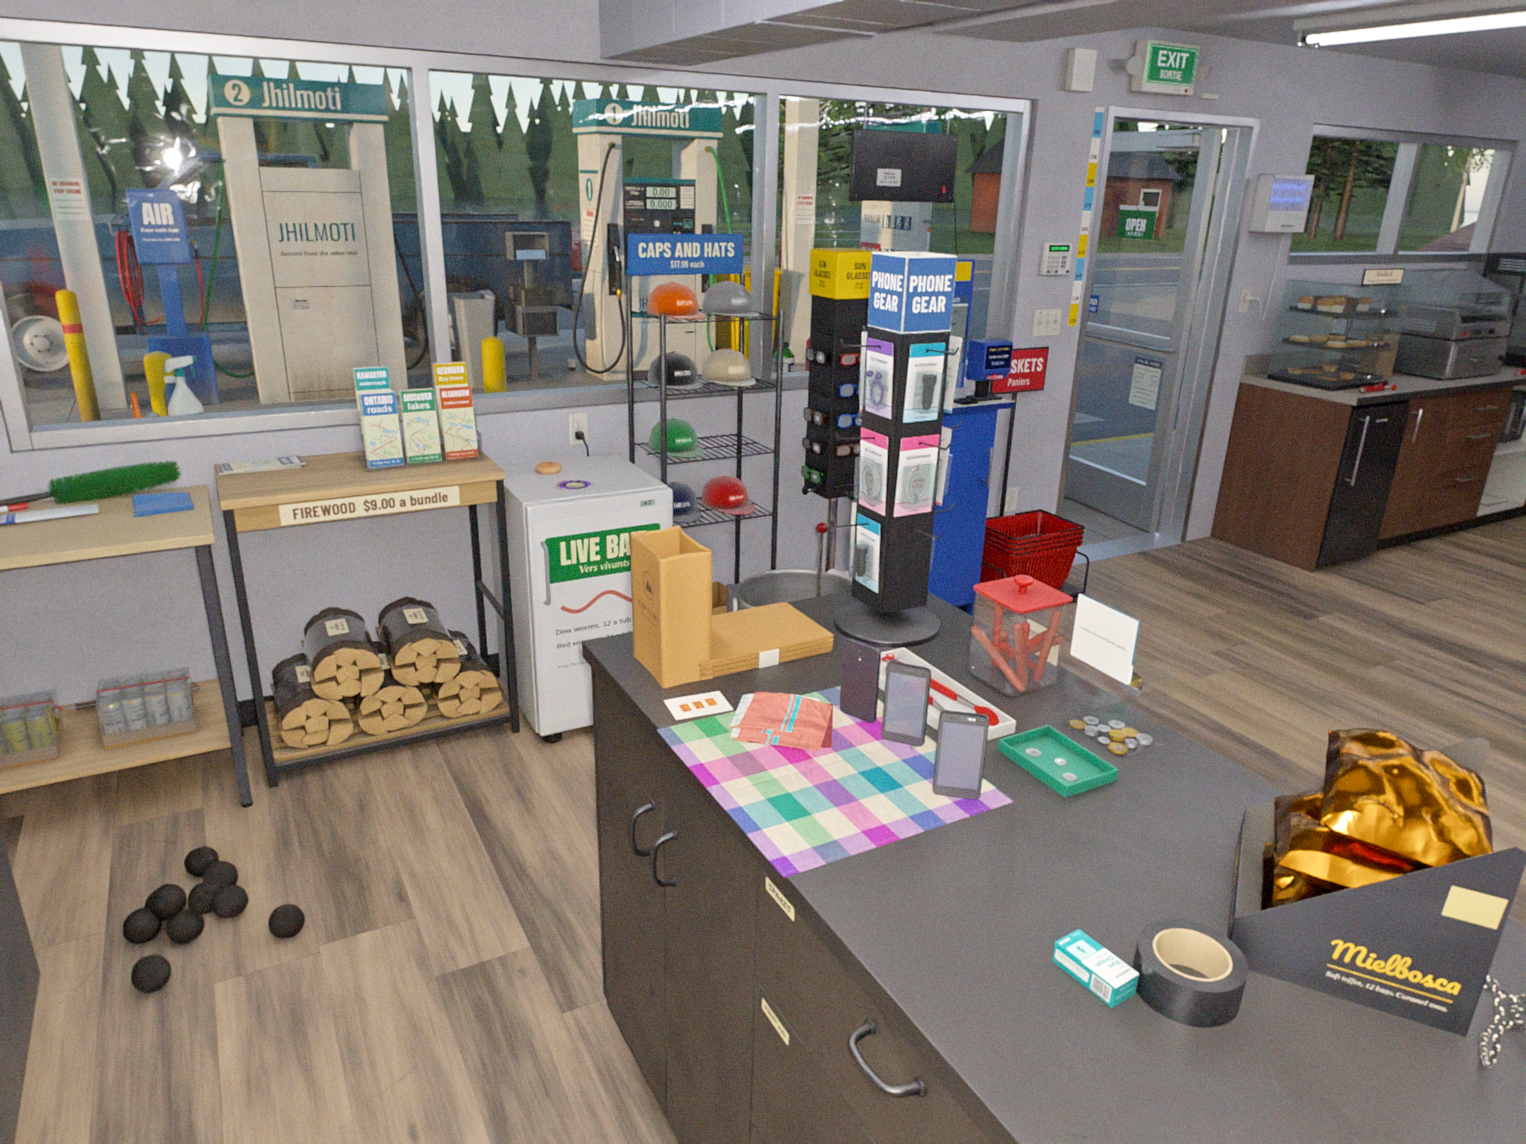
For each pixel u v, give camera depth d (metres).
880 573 1.962
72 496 2.928
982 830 1.416
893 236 12.941
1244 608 4.706
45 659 3.113
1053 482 4.958
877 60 3.803
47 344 8.308
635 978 2.013
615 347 8.799
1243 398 5.373
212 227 8.609
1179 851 1.383
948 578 4.364
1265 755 3.476
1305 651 4.280
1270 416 5.251
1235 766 1.592
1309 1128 0.976
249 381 9.026
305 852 2.841
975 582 4.449
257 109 6.986
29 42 2.697
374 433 3.121
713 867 1.561
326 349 7.706
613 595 3.330
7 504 2.879
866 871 1.325
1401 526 5.446
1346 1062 1.052
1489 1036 1.089
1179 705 3.799
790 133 9.221
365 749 3.240
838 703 1.748
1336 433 4.955
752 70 3.587
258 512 2.862
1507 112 5.761
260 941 2.509
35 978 2.212
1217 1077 1.030
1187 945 1.169
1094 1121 0.977
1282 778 3.341
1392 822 1.091
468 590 3.698
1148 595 4.825
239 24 2.841
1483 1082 1.032
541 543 3.141
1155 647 4.277
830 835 1.394
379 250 7.664
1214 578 5.063
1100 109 4.372
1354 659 4.218
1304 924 1.127
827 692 1.785
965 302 4.324
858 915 1.245
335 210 7.437
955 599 4.424
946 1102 1.076
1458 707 3.843
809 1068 1.363
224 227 8.651
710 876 1.578
